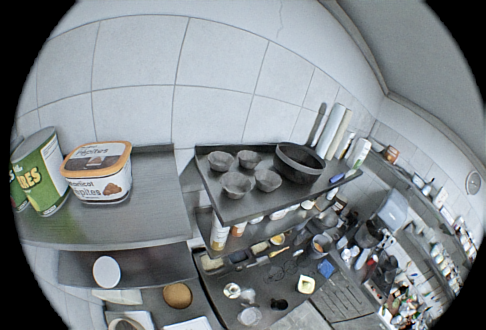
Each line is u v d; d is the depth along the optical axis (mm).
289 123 606
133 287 277
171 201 270
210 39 278
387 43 344
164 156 385
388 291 602
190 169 505
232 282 767
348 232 1275
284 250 1065
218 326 490
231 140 520
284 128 610
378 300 580
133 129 320
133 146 341
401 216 665
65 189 142
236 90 414
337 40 427
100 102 218
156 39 212
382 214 809
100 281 194
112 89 223
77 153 159
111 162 183
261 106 492
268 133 584
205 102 392
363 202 1393
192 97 363
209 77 350
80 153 163
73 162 139
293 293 756
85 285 158
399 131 955
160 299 519
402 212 672
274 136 610
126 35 158
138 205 232
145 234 193
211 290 685
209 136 467
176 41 242
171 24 203
